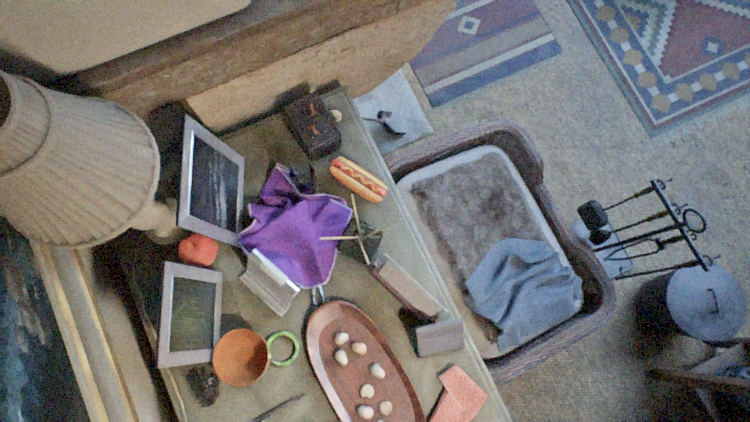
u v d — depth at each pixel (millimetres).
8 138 586
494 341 1749
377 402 1128
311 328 1151
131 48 829
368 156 1259
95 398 893
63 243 784
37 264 925
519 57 2400
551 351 1753
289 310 1175
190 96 1081
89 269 1164
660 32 2445
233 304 1175
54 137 631
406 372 1134
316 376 1146
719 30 2455
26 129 601
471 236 1839
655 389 2104
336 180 1244
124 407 945
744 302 1911
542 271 1870
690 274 1920
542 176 2004
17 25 694
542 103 2359
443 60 2387
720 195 2287
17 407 717
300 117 1190
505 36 2421
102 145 715
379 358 1148
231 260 1196
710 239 2243
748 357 1944
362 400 1128
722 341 1918
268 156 1252
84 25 743
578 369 2112
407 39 1277
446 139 1908
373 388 1134
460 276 1775
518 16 2445
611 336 2144
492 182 1916
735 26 2461
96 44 788
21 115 591
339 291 1187
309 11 911
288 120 1212
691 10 2474
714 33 2451
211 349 1114
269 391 1137
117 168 740
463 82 2366
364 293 1188
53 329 884
